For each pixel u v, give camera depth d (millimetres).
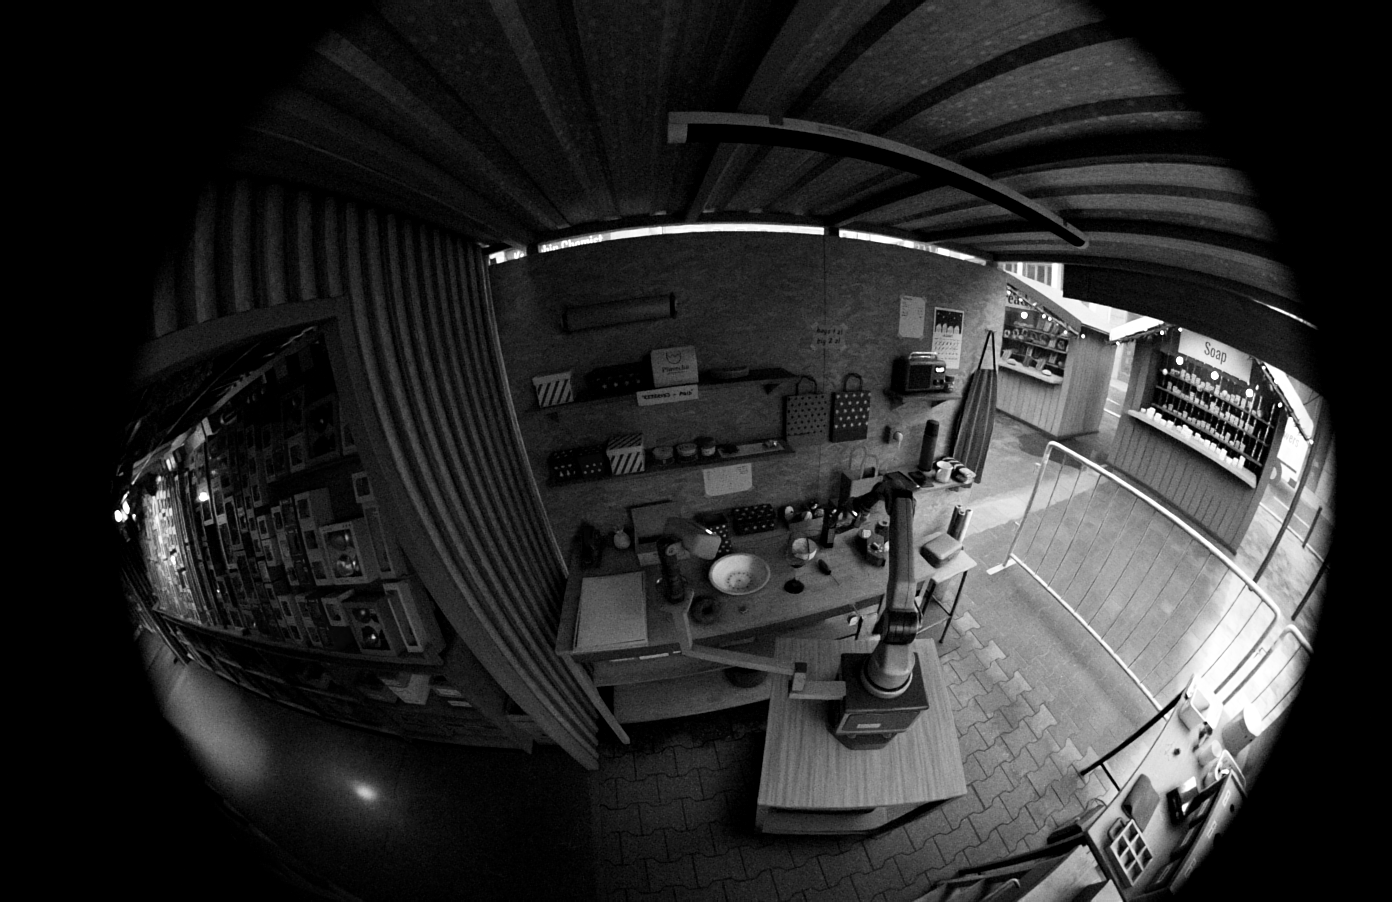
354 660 876
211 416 554
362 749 1020
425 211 505
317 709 991
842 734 727
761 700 1501
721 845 992
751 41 225
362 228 364
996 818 828
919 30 147
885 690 652
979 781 1024
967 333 1440
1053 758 957
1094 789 687
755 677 1498
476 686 1110
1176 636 1107
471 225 660
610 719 1285
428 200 429
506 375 1216
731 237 1091
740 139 422
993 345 1460
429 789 988
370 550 859
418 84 146
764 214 1121
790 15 151
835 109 392
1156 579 1629
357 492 798
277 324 217
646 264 1085
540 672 1083
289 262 210
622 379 1130
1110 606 1625
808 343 1338
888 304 1312
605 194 814
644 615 1127
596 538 1424
